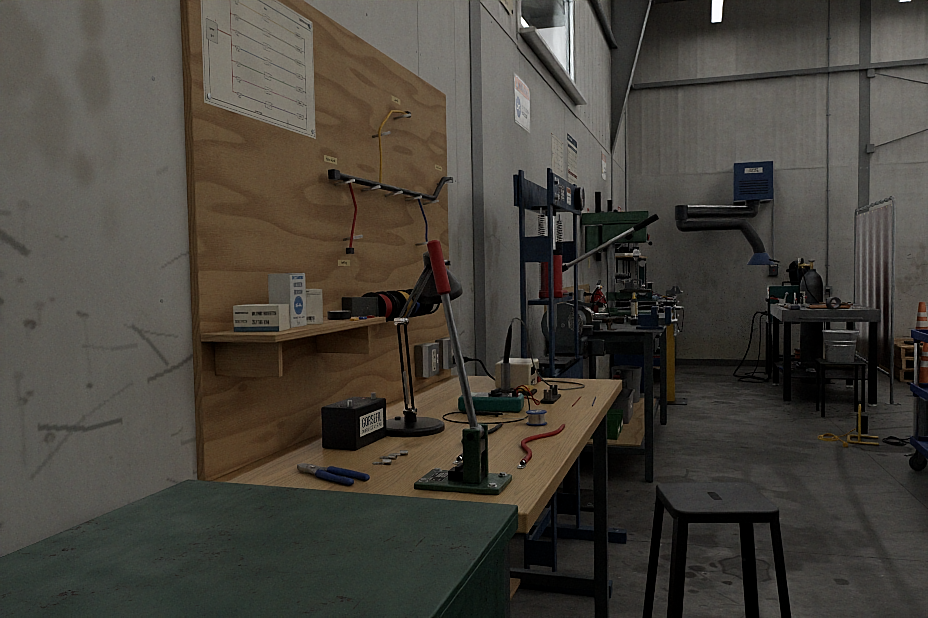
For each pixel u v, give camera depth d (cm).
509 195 374.5
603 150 729.0
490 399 208.5
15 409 105.3
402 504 110.2
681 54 950.2
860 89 891.8
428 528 99.7
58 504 112.3
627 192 960.0
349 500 112.6
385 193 223.8
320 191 185.7
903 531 357.1
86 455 117.4
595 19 676.6
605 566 262.9
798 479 446.3
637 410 558.0
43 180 109.9
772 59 919.3
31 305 107.9
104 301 121.0
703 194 951.0
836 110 901.0
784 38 914.1
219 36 146.9
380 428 177.2
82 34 116.8
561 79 490.0
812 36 904.9
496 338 350.4
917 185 880.2
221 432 147.4
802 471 463.3
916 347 459.9
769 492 421.9
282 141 169.0
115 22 123.4
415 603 77.3
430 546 93.2
